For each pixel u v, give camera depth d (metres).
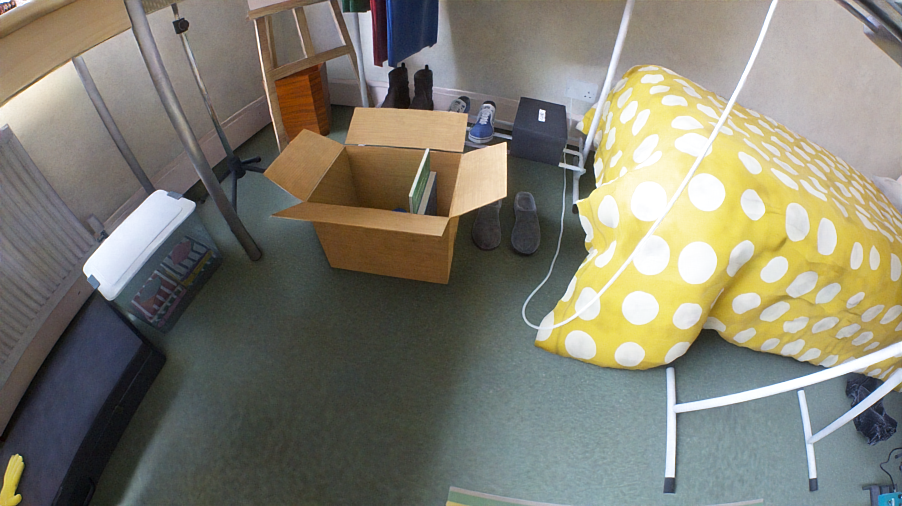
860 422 0.448
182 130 0.551
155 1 0.471
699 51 0.929
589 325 0.646
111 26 0.302
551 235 1.048
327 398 0.666
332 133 1.487
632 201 0.572
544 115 1.100
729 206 0.429
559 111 1.139
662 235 0.514
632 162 0.678
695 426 0.601
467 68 1.376
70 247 0.626
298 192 0.731
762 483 0.455
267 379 0.680
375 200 1.069
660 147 0.564
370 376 0.713
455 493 0.536
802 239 0.384
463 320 0.827
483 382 0.714
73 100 0.556
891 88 0.479
